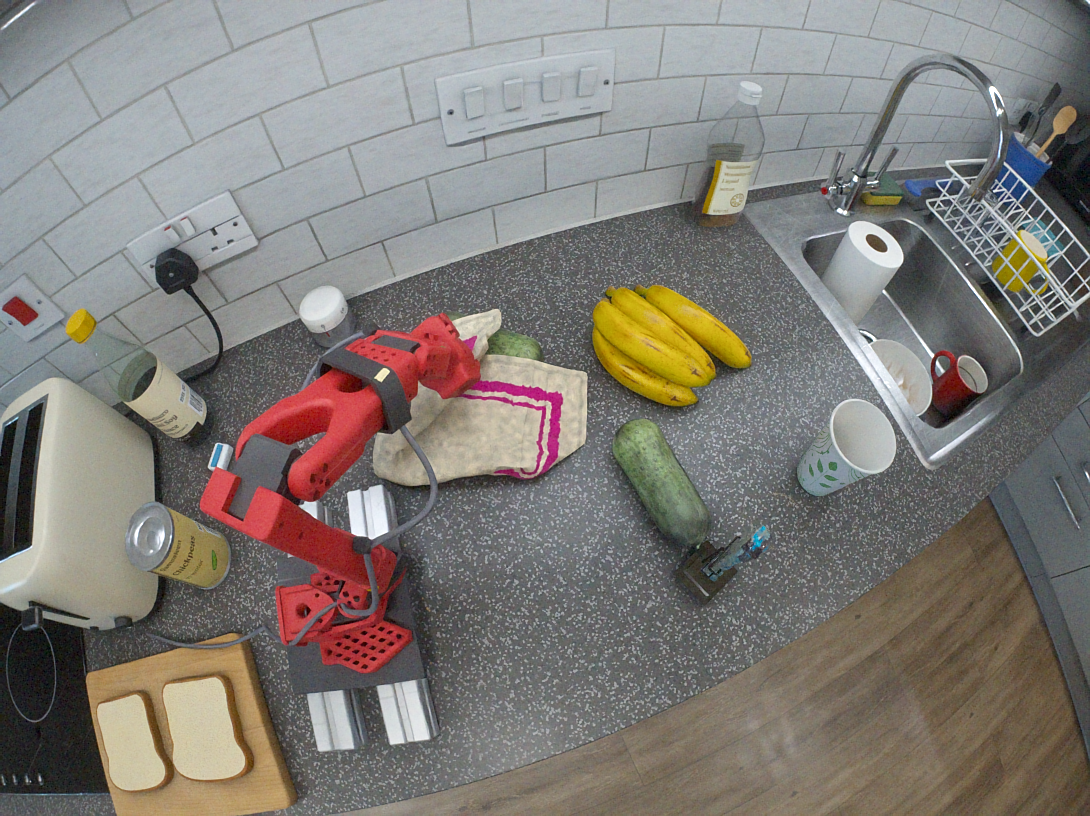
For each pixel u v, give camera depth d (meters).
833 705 1.143
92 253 0.379
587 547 0.490
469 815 1.033
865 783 1.016
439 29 0.377
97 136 0.288
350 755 0.387
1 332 0.362
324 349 0.601
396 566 0.377
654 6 0.420
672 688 0.424
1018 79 0.631
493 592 0.469
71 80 0.230
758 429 0.547
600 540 0.493
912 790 0.980
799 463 0.518
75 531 0.329
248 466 0.219
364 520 0.461
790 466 0.526
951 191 0.807
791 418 0.553
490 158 0.542
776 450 0.535
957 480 0.511
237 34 0.293
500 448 0.506
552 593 0.469
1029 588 1.235
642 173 0.649
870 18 0.475
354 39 0.352
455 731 0.405
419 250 0.625
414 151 0.493
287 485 0.225
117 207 0.360
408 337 0.369
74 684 0.373
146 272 0.435
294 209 0.486
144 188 0.363
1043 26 0.491
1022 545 1.274
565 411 0.551
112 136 0.299
